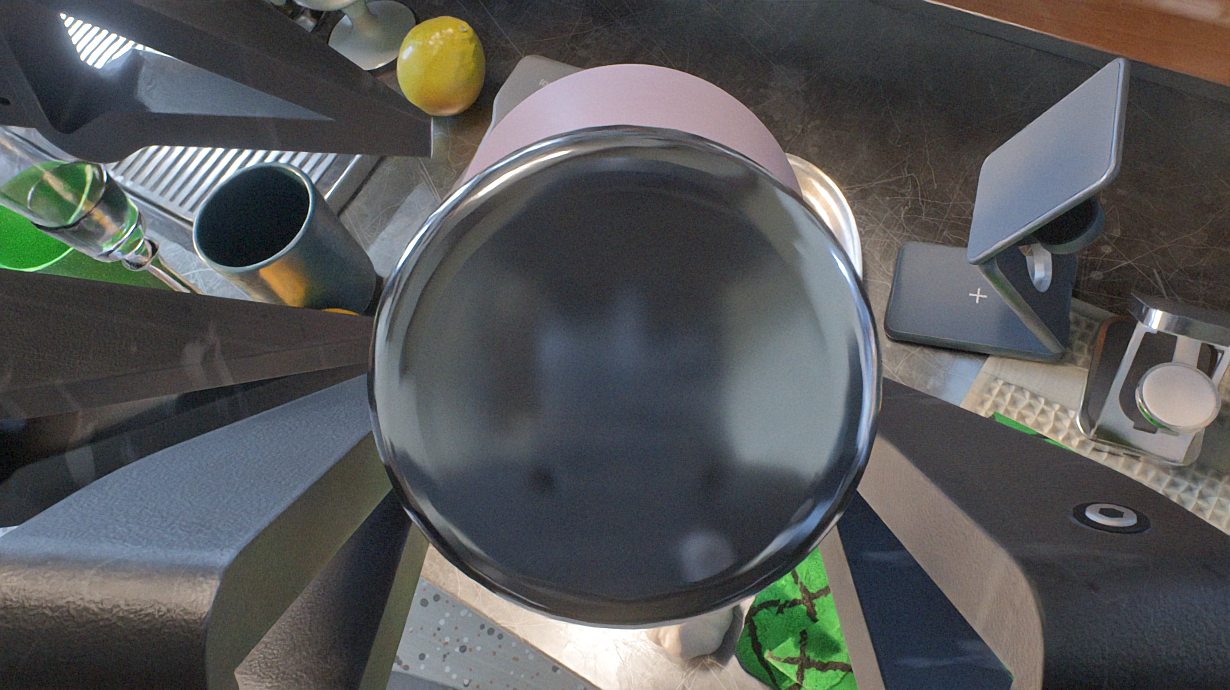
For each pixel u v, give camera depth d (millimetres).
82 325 126
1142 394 442
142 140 182
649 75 144
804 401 71
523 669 1410
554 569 74
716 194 67
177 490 85
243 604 76
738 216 68
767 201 68
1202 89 589
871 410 71
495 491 72
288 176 581
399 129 174
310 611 111
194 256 694
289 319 141
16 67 166
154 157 740
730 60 678
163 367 128
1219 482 493
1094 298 551
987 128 614
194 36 157
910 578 115
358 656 107
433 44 643
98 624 70
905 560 117
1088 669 70
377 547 118
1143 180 577
